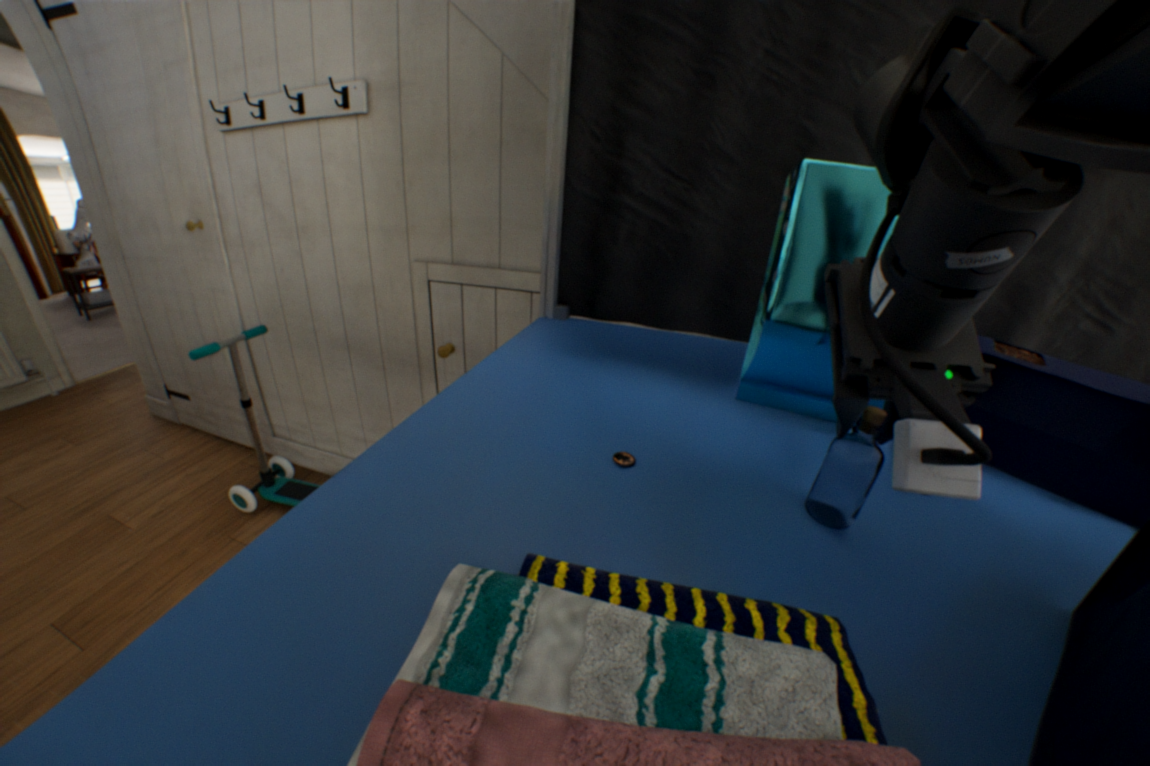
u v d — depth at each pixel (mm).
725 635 155
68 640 828
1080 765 125
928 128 141
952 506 314
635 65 602
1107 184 464
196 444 1679
